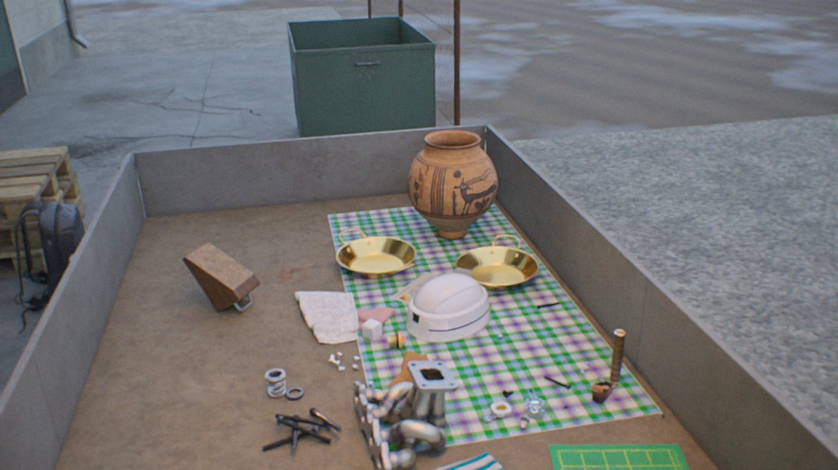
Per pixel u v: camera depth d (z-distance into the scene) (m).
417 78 4.734
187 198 2.969
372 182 3.101
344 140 3.000
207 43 9.899
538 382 1.889
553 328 2.126
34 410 1.546
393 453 1.565
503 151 2.891
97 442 1.712
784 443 1.353
